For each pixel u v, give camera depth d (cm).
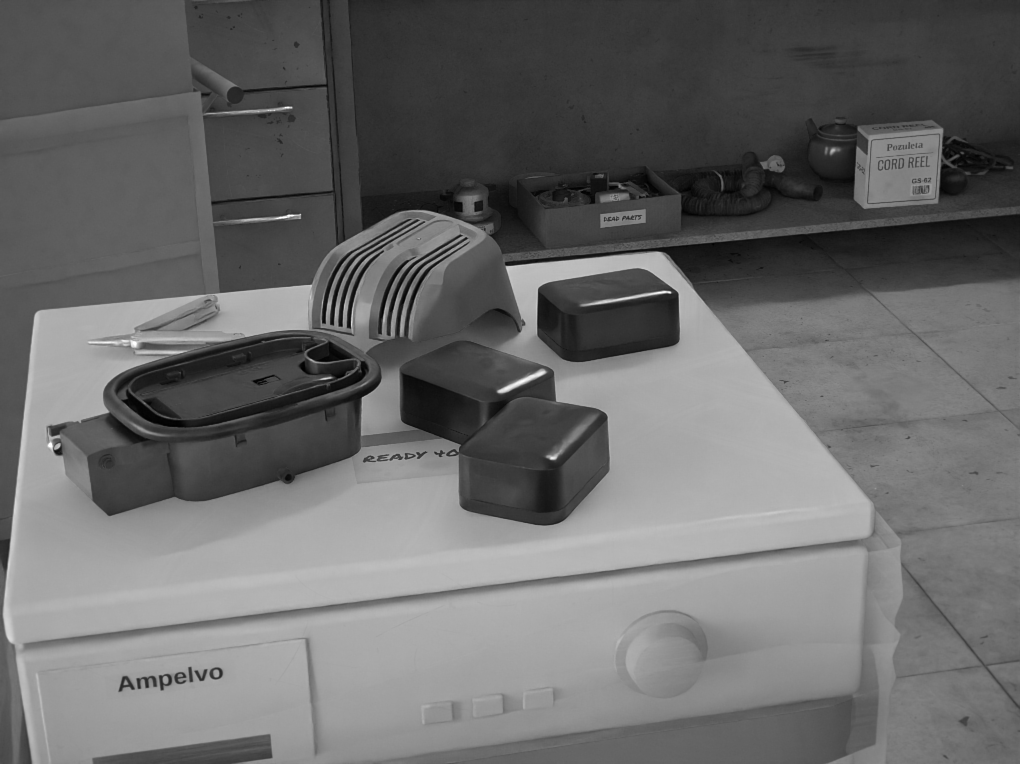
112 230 279.3
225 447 129.7
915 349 370.4
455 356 141.6
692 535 125.7
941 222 442.4
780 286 405.4
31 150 269.0
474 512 127.9
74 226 276.3
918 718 250.9
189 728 123.1
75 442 128.4
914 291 400.4
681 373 149.6
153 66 273.5
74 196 274.6
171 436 126.1
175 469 129.9
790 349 372.1
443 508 128.7
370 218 400.6
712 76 424.5
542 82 416.9
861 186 398.1
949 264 415.4
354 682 124.6
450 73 411.8
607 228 382.0
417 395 139.8
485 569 123.5
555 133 422.3
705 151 431.5
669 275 170.8
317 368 136.8
